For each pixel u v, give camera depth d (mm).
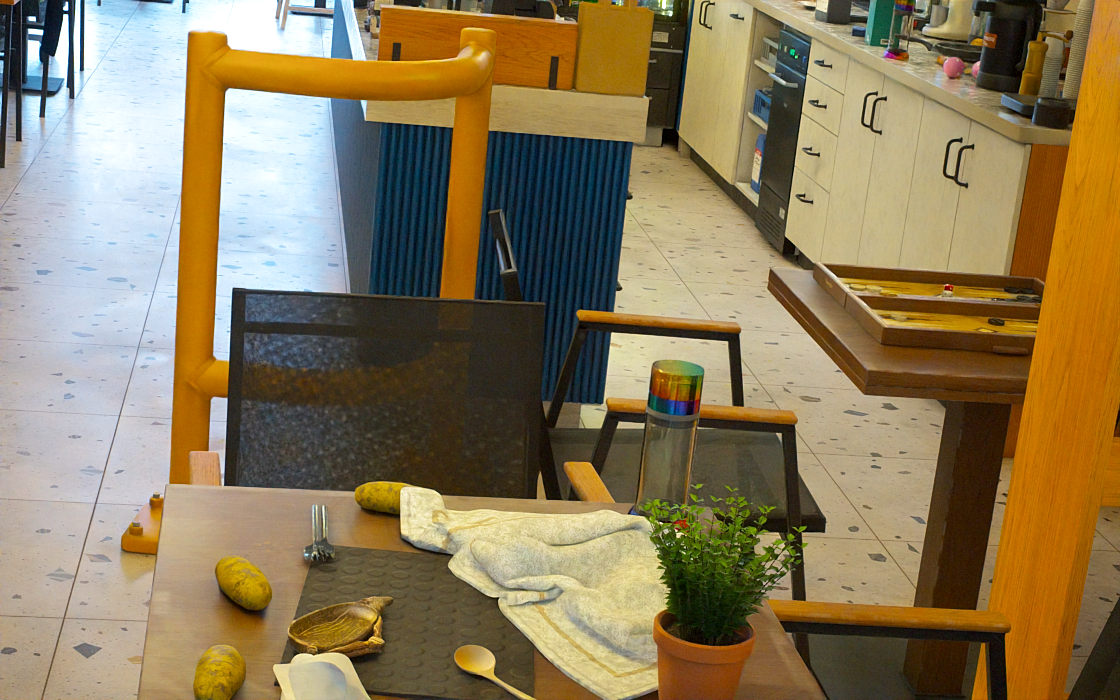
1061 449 2538
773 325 6288
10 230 6453
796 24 7111
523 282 4814
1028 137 4927
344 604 1959
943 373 3139
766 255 7296
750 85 7950
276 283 6146
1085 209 2509
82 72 9767
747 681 1937
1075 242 2534
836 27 6910
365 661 1882
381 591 2048
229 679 1764
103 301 5736
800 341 6128
